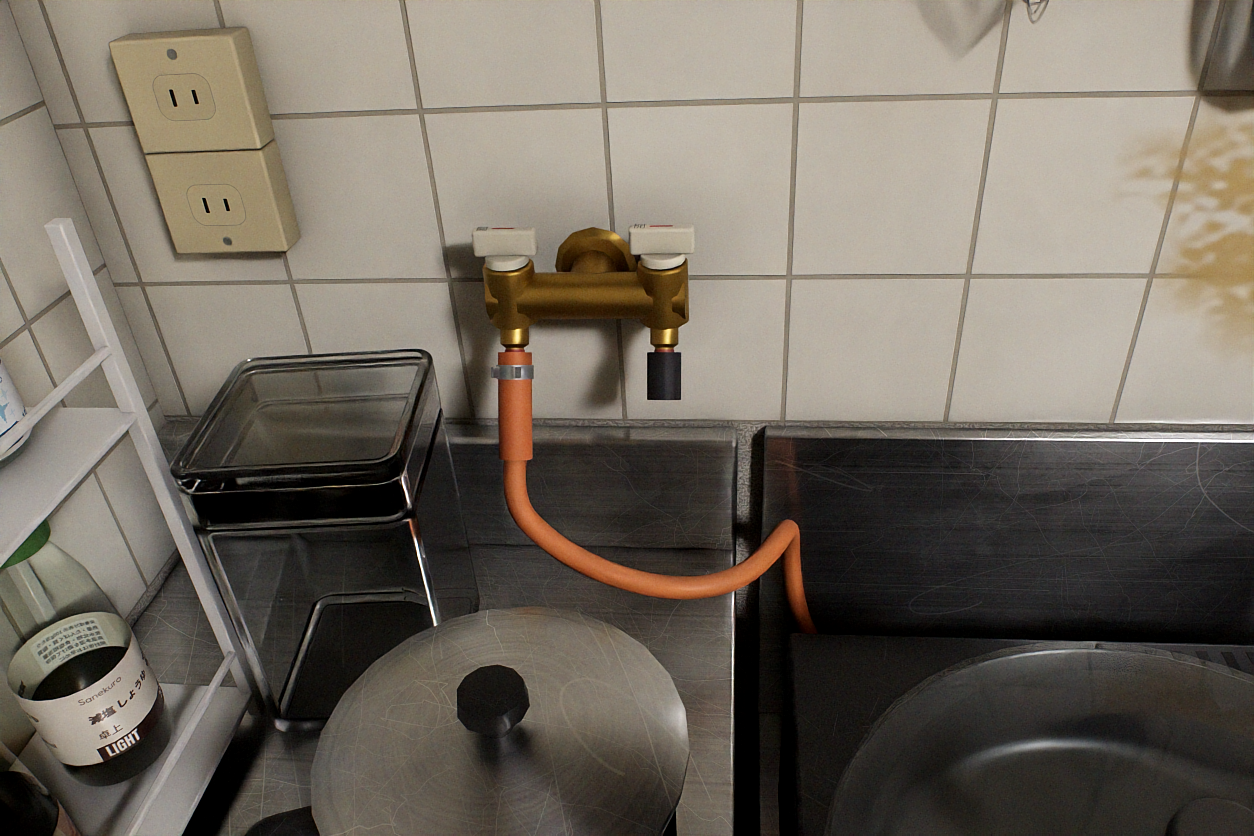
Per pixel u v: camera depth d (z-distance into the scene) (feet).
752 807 2.595
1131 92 1.522
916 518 2.008
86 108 1.714
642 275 1.628
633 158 1.670
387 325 1.915
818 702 1.736
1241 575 2.009
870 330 1.814
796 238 1.724
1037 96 1.541
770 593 2.171
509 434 1.716
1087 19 1.468
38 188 1.704
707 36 1.542
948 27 1.496
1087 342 1.782
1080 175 1.607
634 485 1.999
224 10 1.592
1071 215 1.647
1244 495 1.893
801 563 2.111
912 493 1.972
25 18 1.630
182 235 1.769
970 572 2.078
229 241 1.766
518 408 1.713
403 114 1.665
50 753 1.636
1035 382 1.841
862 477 1.962
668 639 1.875
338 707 1.162
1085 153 1.585
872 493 1.982
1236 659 1.706
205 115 1.630
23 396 1.676
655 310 1.649
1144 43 1.478
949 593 2.118
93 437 1.330
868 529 2.038
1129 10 1.454
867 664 1.804
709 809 1.555
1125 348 1.780
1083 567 2.039
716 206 1.705
